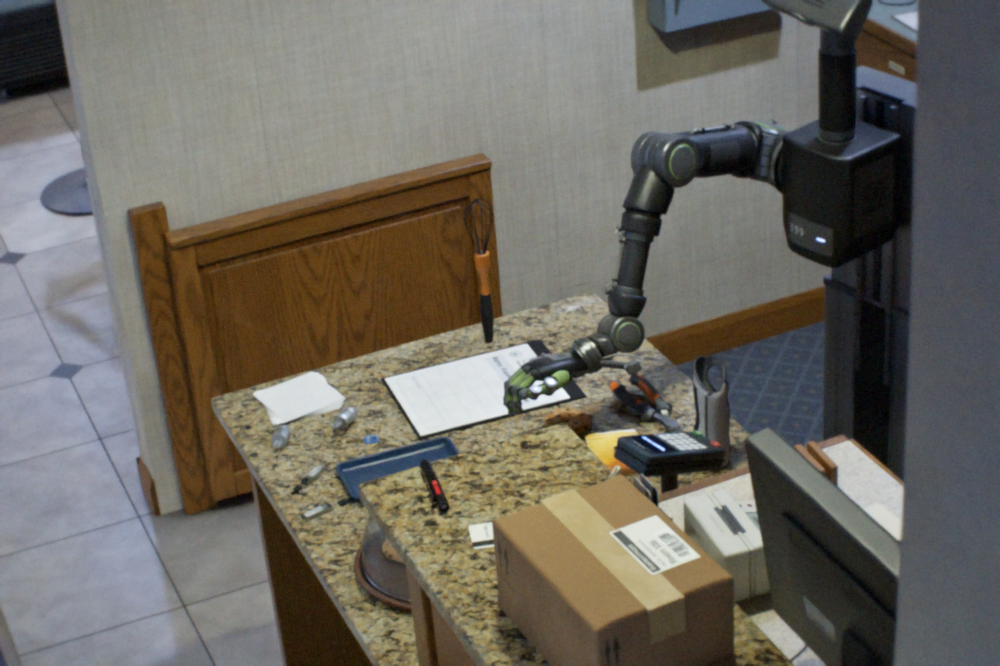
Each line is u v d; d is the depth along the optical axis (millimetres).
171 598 4252
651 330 4915
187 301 4244
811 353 4980
